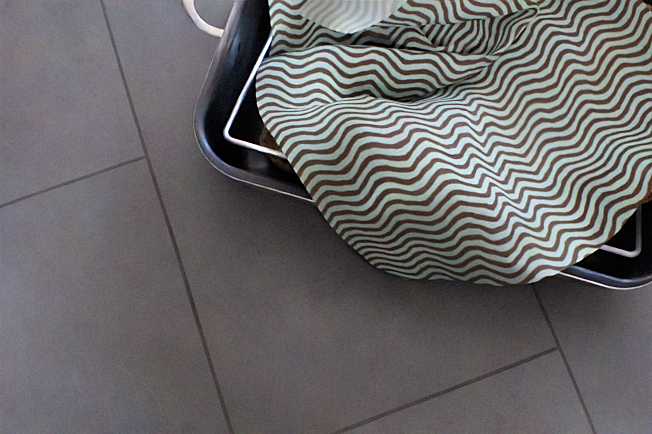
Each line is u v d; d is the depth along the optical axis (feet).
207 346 1.786
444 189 1.531
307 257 1.852
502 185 1.663
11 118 1.945
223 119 1.856
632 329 1.814
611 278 1.585
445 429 1.741
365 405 1.754
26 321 1.795
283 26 1.962
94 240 1.855
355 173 1.564
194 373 1.768
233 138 1.717
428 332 1.804
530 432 1.742
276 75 1.756
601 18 1.791
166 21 2.032
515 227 1.574
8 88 1.970
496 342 1.800
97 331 1.792
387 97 1.837
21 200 1.881
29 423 1.727
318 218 1.881
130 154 1.921
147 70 1.989
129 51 2.004
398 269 1.775
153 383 1.760
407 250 1.684
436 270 1.713
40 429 1.724
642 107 1.761
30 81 1.976
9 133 1.933
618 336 1.809
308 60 1.775
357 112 1.605
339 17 1.895
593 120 1.789
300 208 1.887
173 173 1.908
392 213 1.588
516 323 1.814
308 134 1.594
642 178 1.599
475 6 1.771
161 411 1.742
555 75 1.749
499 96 1.819
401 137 1.542
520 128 1.794
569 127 1.790
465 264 1.625
